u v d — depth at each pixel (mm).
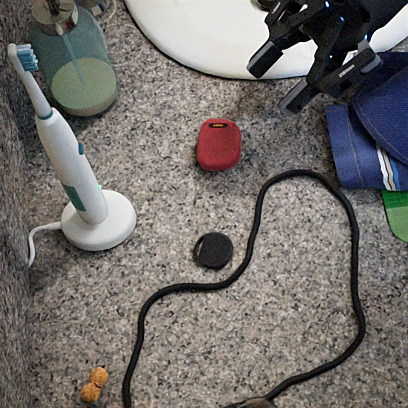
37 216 797
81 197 719
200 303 751
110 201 779
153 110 854
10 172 755
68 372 723
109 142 836
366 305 747
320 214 792
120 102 859
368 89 850
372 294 752
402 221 784
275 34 797
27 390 704
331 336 734
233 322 742
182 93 863
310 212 793
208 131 819
